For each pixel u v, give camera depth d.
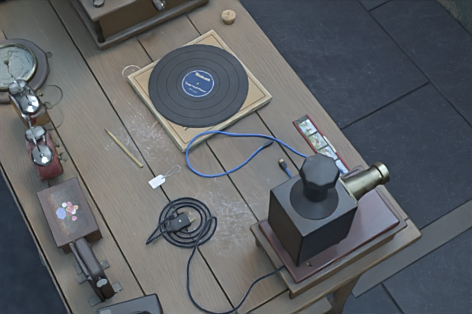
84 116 1.643
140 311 1.268
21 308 2.187
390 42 2.704
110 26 1.698
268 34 2.732
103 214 1.514
